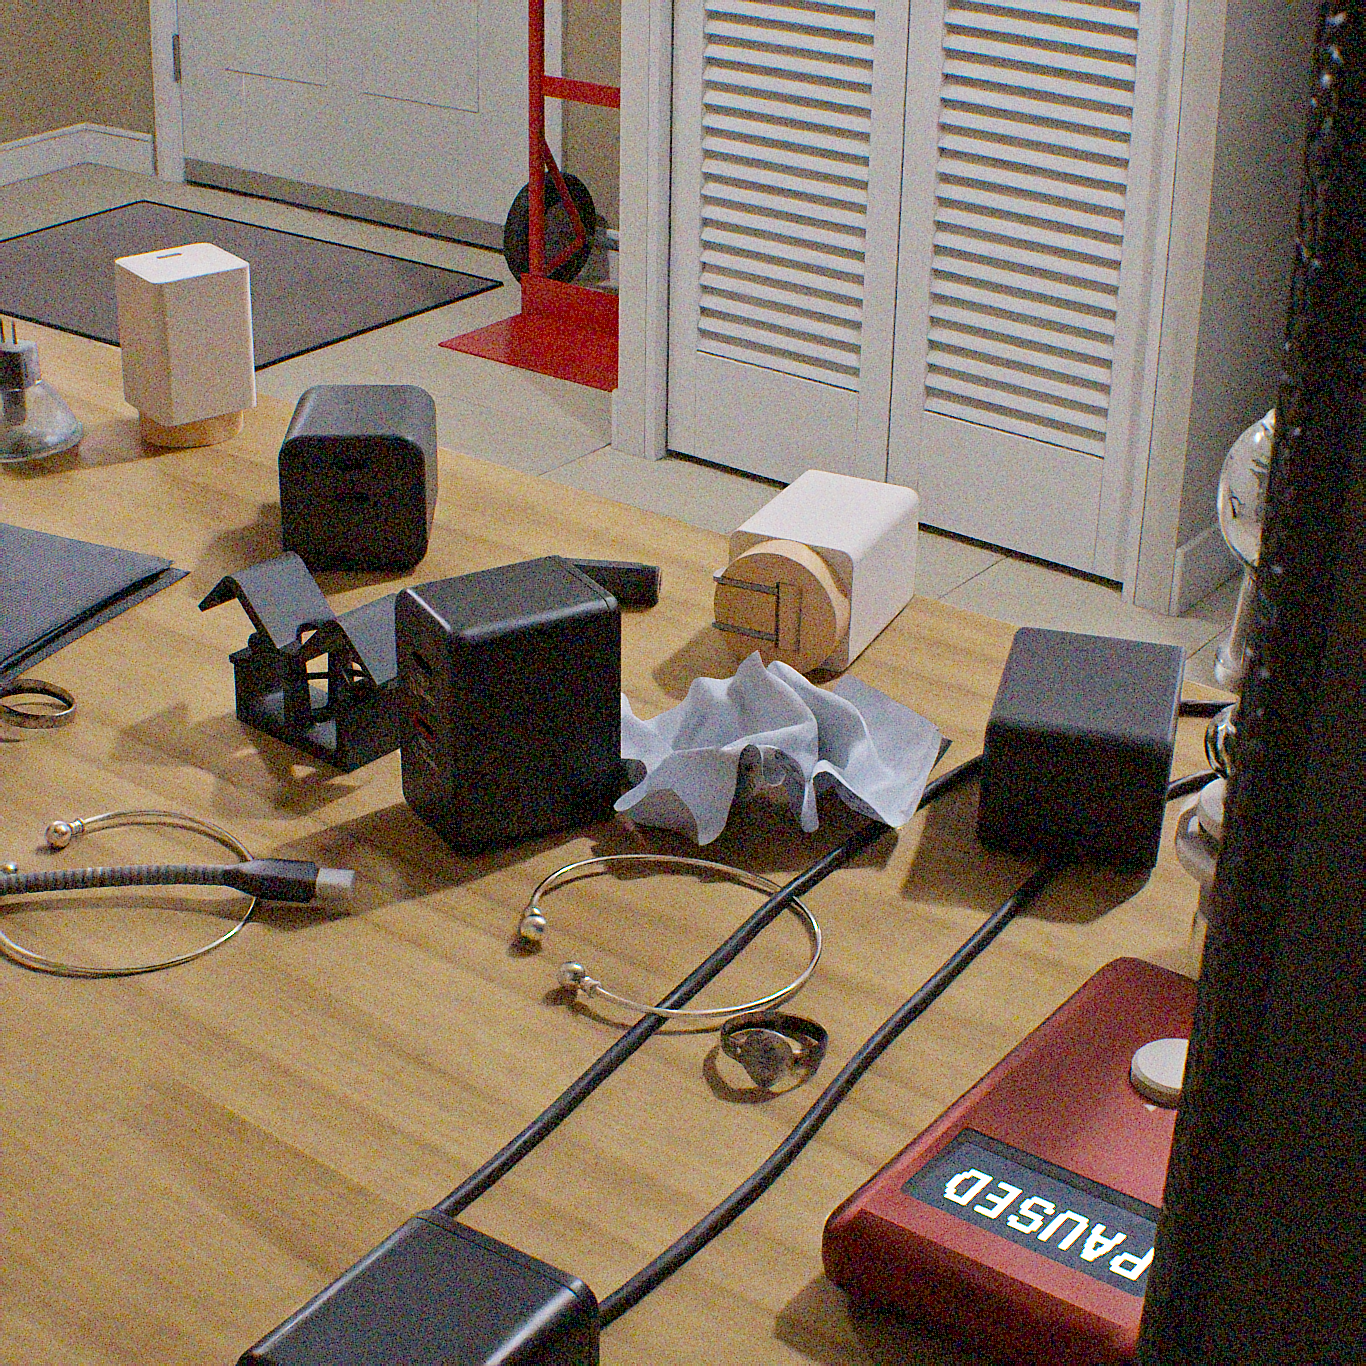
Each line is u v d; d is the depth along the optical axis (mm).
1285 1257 163
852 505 603
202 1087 433
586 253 3810
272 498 690
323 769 543
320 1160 414
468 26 3858
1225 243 2549
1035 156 2630
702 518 2950
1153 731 493
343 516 634
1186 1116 168
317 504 632
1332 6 131
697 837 506
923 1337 374
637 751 536
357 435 626
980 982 468
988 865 509
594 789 516
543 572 512
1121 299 2622
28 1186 404
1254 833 154
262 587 548
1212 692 585
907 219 2762
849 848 509
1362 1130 155
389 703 546
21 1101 426
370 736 544
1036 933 485
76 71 4504
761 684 541
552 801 512
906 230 2768
